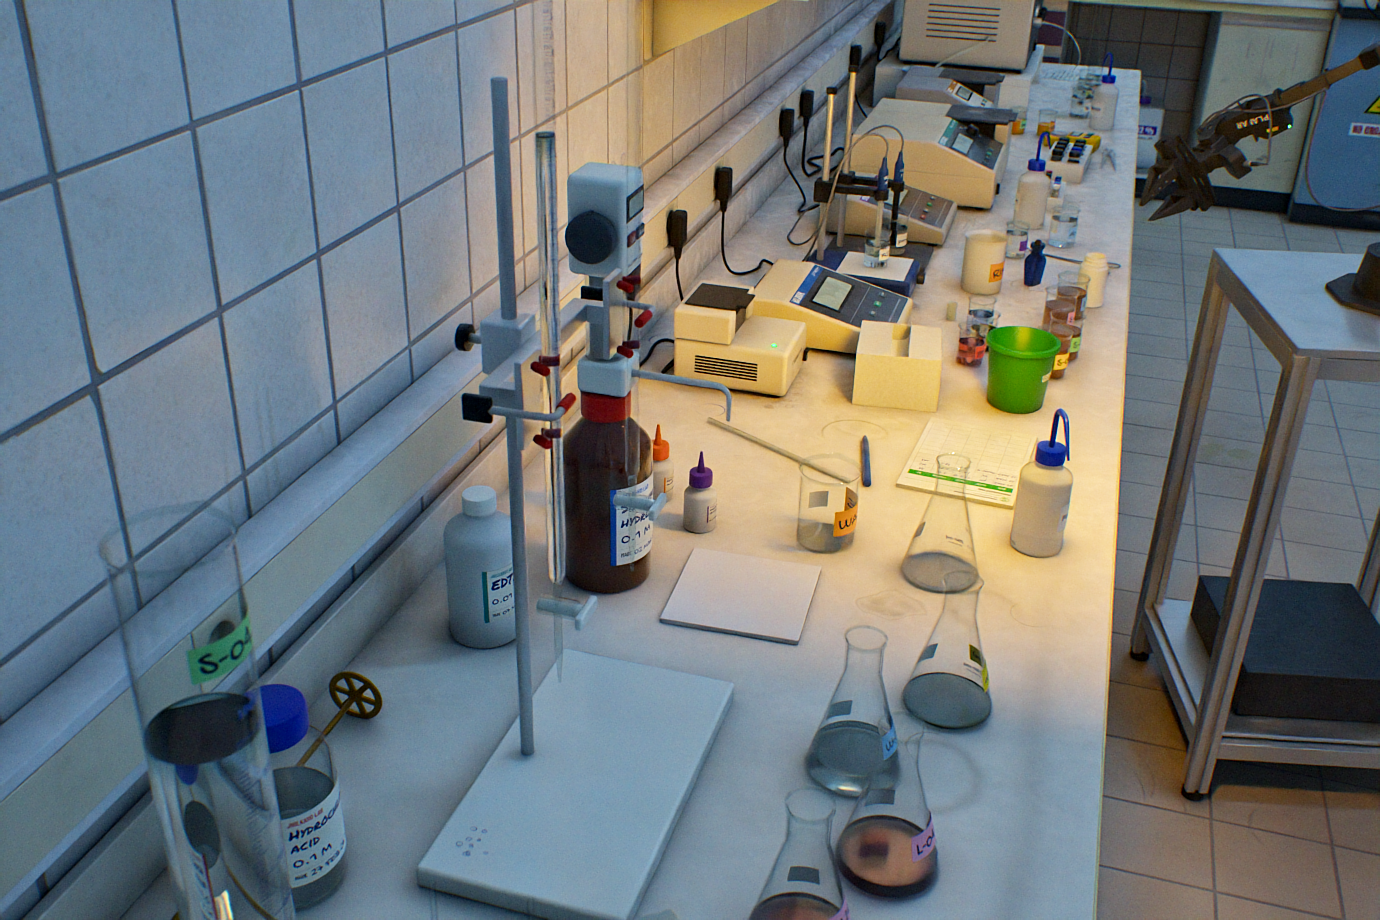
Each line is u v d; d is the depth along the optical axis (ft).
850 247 8.189
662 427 6.062
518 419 3.059
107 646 3.273
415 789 3.921
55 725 3.007
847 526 5.101
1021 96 11.333
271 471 3.911
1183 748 8.717
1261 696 8.168
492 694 4.323
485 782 3.849
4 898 2.900
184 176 3.327
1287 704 8.182
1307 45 18.081
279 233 3.760
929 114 9.642
